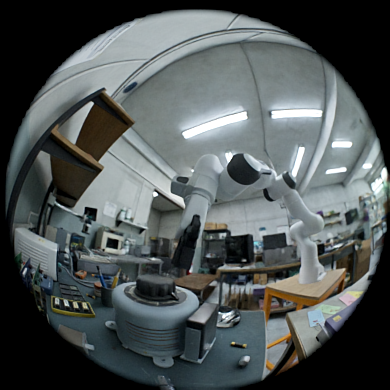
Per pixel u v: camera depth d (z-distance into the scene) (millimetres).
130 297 136
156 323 97
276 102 1107
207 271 3233
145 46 142
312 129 1241
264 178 398
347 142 834
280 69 549
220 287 1187
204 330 94
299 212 479
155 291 161
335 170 1806
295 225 539
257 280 2387
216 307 154
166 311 119
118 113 373
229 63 726
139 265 1563
